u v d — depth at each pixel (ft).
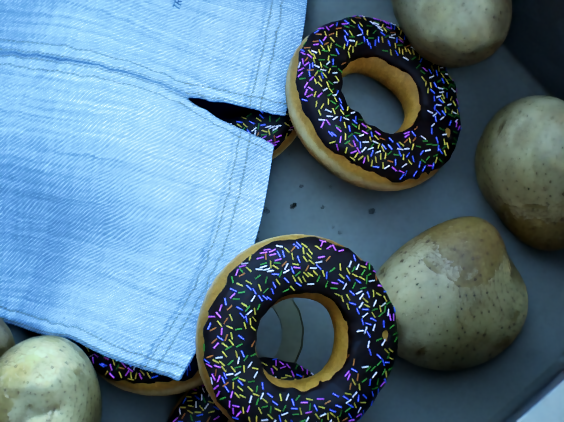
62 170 2.157
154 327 2.123
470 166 2.393
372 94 2.435
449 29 2.125
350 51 2.289
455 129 2.314
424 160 2.252
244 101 2.284
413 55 2.337
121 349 2.113
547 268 2.335
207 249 2.157
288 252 2.029
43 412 1.993
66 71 2.194
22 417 1.984
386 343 2.086
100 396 2.112
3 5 2.288
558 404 1.447
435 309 2.124
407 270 2.157
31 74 2.202
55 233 2.220
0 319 2.174
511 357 2.286
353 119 2.213
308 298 2.084
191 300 2.127
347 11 2.486
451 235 2.161
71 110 2.159
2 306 2.280
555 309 2.312
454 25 2.119
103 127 2.142
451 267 2.132
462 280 2.125
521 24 2.338
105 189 2.154
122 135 2.142
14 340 2.289
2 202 2.218
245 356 2.012
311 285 2.042
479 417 2.254
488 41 2.153
